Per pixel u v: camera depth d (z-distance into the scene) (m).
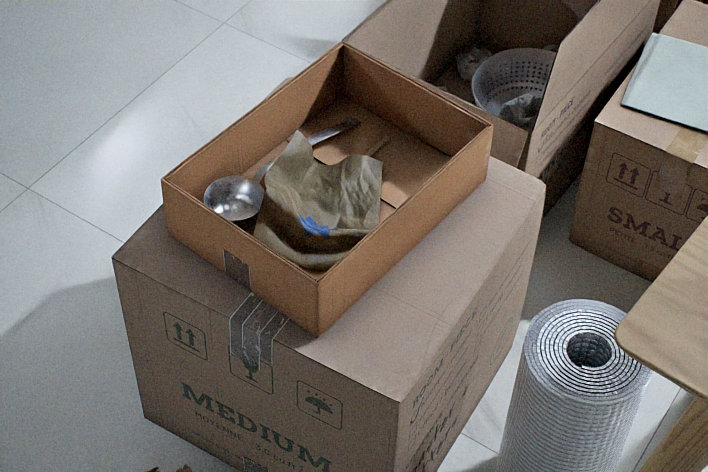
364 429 1.544
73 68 2.466
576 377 1.548
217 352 1.614
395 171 1.706
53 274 2.100
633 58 2.225
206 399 1.731
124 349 1.996
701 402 1.196
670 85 2.000
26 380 1.950
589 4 2.304
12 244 2.144
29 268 2.108
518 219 1.665
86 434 1.885
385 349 1.509
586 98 2.076
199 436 1.837
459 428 1.875
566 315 1.614
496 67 2.340
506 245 1.633
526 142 1.923
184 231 1.585
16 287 2.078
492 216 1.667
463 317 1.568
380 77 1.721
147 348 1.724
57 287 2.081
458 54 2.501
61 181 2.251
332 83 1.767
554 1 2.352
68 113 2.376
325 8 2.620
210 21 2.580
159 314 1.631
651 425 1.922
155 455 1.863
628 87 1.997
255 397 1.643
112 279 2.096
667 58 2.044
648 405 1.947
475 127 1.646
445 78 2.462
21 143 2.316
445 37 2.400
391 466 1.574
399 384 1.477
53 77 2.446
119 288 1.647
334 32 2.565
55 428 1.891
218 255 1.559
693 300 1.138
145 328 1.684
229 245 1.521
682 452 1.251
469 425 1.913
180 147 2.319
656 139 1.922
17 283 2.084
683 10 2.148
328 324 1.519
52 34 2.538
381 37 2.150
